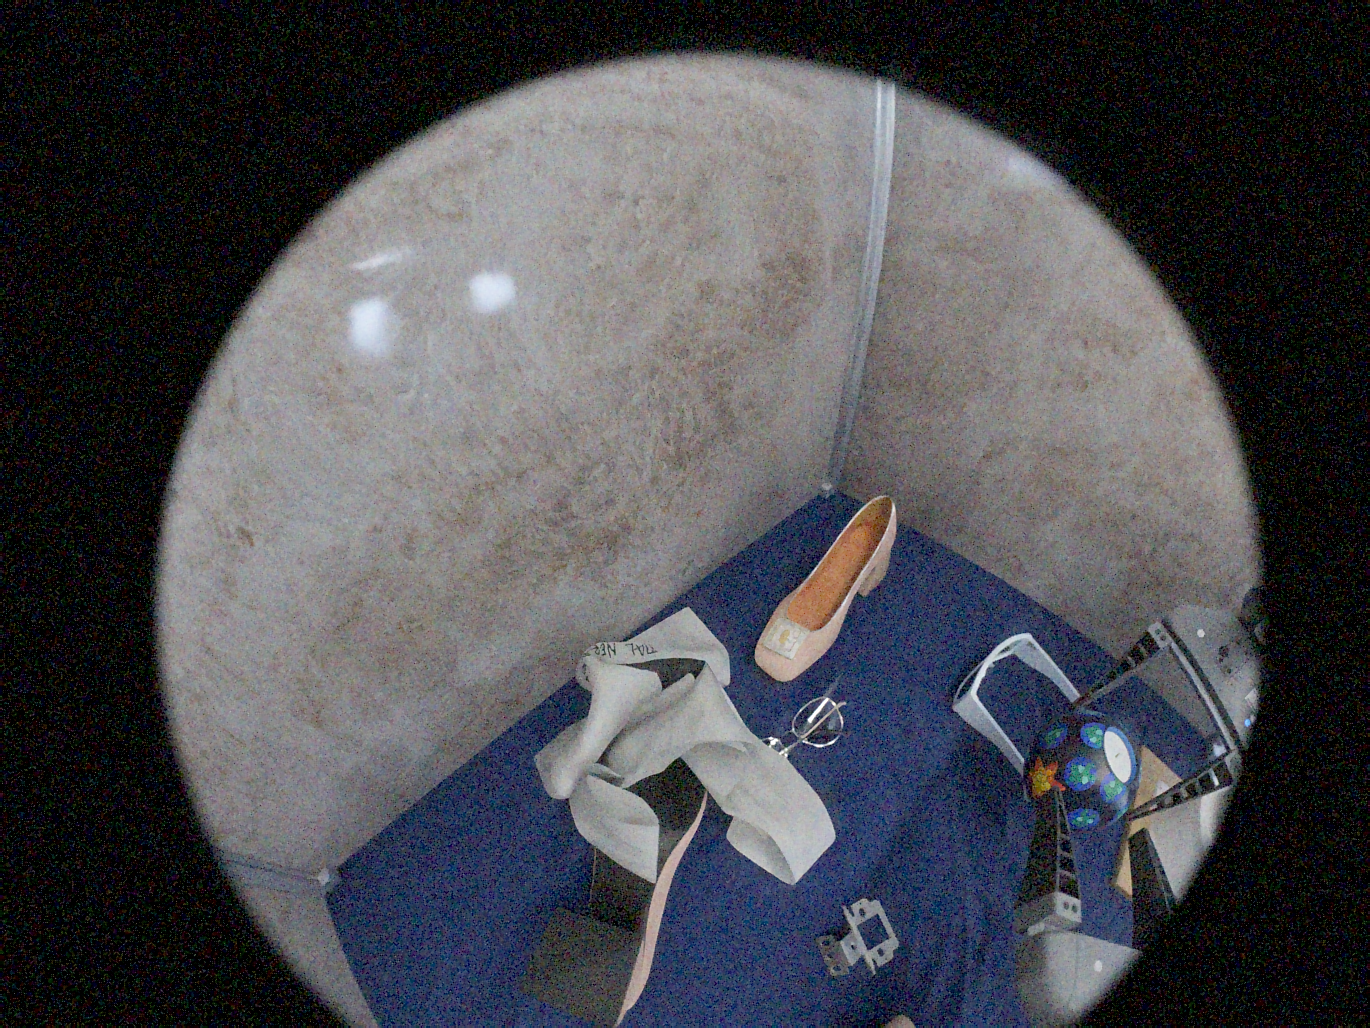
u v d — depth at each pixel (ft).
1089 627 1.225
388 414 0.454
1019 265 0.696
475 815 0.943
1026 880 0.387
